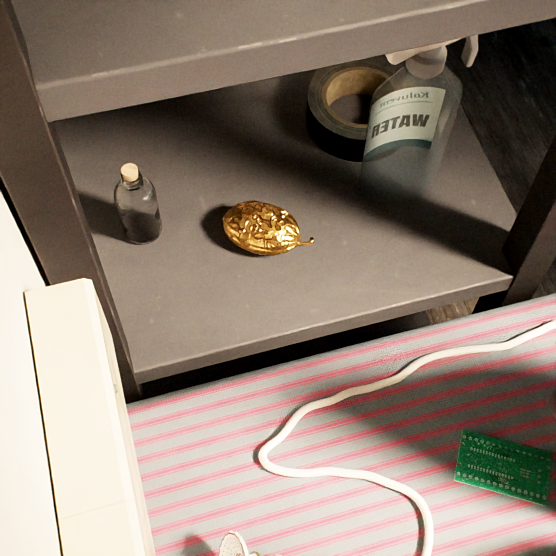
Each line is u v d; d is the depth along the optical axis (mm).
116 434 457
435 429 722
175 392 740
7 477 348
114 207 870
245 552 624
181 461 704
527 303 791
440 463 707
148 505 685
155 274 831
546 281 1832
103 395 466
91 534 429
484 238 860
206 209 871
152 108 939
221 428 719
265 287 826
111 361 511
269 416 725
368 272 837
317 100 899
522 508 690
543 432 723
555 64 2155
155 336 797
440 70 730
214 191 883
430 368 751
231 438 715
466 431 720
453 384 743
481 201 883
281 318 809
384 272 837
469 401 736
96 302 505
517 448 714
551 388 744
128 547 426
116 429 459
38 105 459
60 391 467
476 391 741
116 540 428
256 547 670
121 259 839
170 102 944
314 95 903
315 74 918
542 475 703
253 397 733
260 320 807
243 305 815
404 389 740
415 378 746
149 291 821
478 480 699
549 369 753
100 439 454
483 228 866
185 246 848
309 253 847
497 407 734
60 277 606
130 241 850
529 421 728
